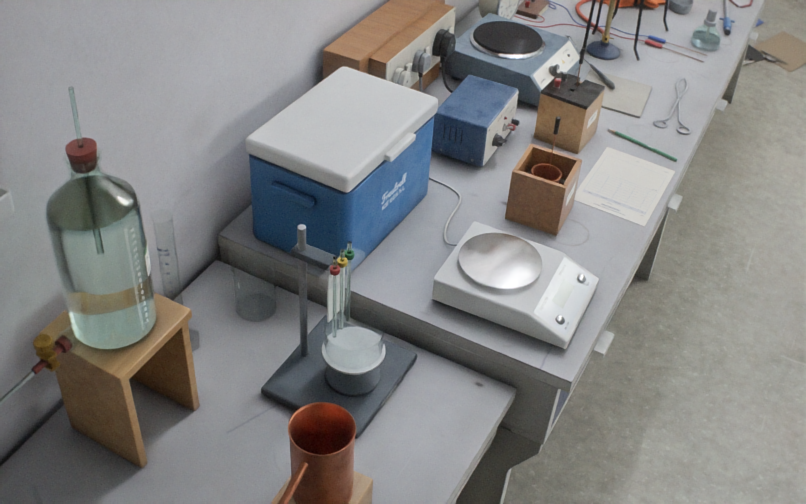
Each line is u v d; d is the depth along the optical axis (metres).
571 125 1.821
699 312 2.664
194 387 1.349
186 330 1.273
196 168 1.506
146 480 1.277
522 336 1.459
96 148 1.050
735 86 3.540
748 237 2.945
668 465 2.239
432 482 1.302
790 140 3.419
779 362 2.521
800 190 3.168
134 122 1.317
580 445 2.280
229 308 1.546
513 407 1.488
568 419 2.342
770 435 2.319
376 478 1.303
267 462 1.314
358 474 1.232
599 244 1.640
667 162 1.850
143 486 1.269
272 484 1.286
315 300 1.581
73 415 1.308
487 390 1.437
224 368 1.445
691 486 2.192
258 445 1.336
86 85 1.195
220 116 1.514
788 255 2.886
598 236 1.657
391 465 1.322
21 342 1.255
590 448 2.274
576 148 1.844
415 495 1.284
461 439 1.363
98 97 1.226
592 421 2.340
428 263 1.579
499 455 1.575
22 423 1.315
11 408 1.281
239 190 1.655
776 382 2.463
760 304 2.702
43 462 1.286
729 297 2.719
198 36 1.379
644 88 2.061
